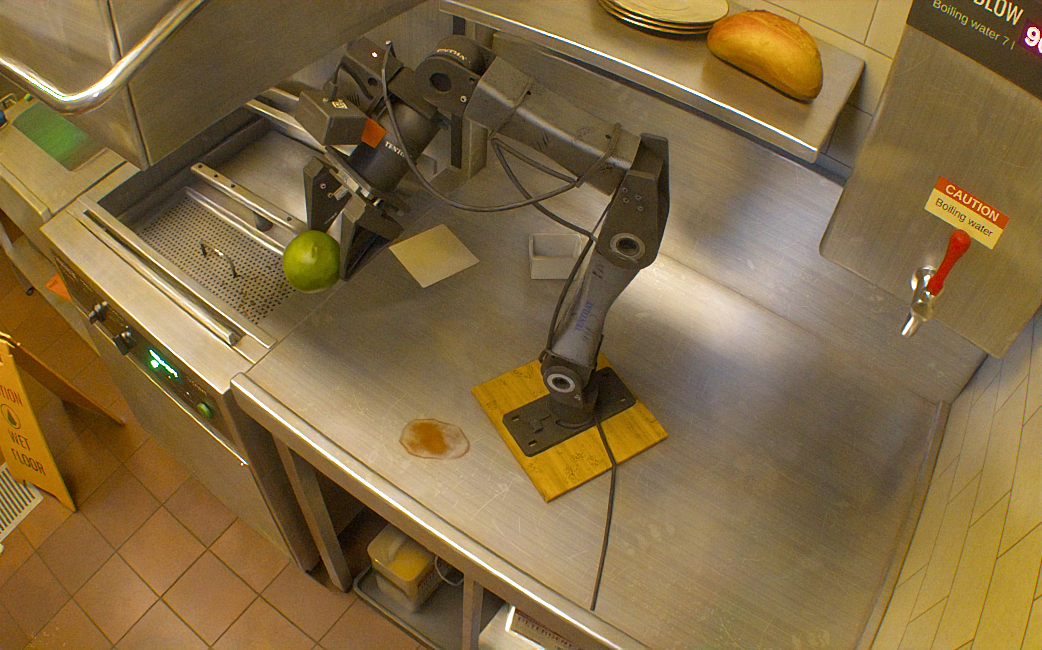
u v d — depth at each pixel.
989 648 0.501
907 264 0.796
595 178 0.726
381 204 0.776
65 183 1.393
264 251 1.446
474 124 1.345
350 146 1.482
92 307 1.318
